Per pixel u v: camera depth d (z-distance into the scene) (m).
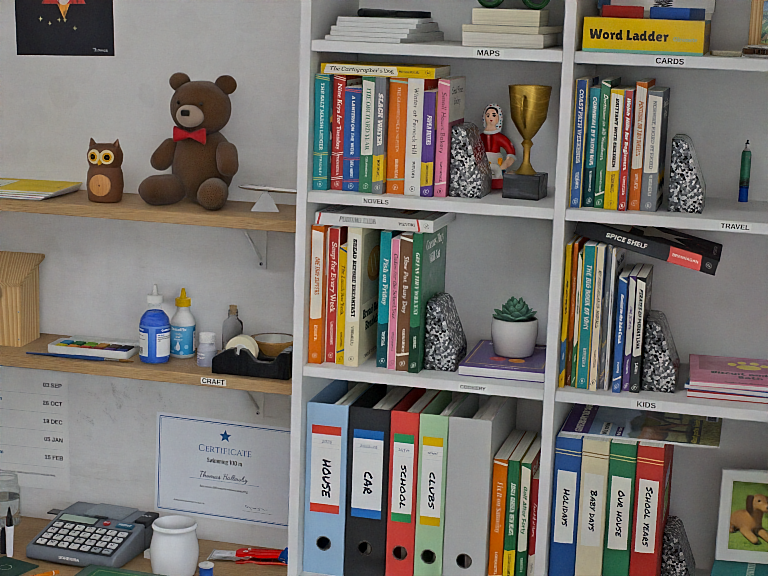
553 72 2.774
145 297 3.083
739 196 2.689
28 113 3.080
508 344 2.705
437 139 2.595
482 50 2.510
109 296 3.103
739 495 2.692
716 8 2.683
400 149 2.614
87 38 3.019
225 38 2.948
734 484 2.690
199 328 3.065
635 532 2.611
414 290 2.631
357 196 2.607
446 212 2.715
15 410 3.202
